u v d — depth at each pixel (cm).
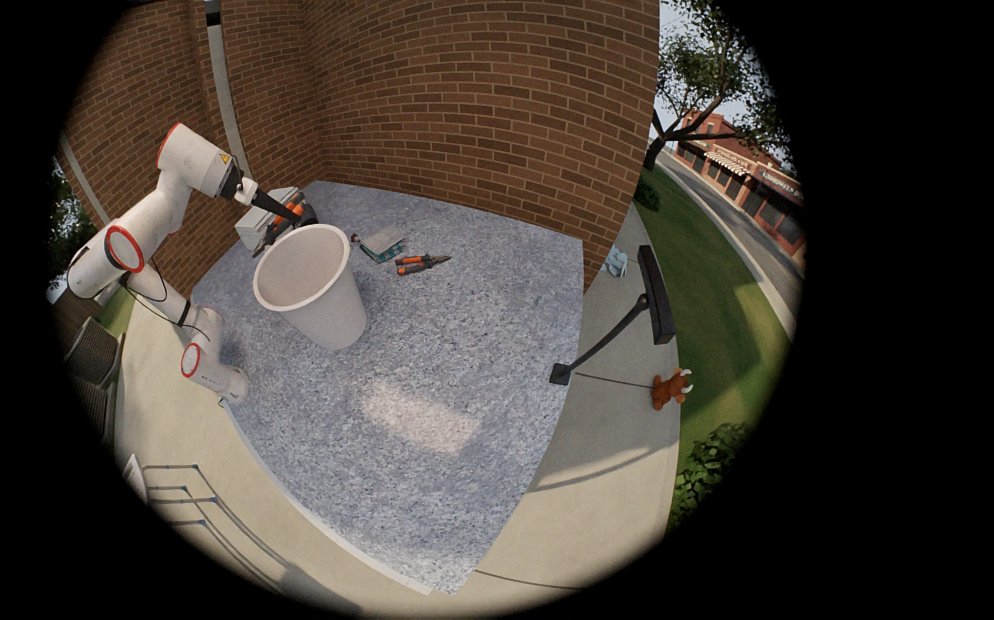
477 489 20.9
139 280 15.2
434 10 64.7
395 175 164.0
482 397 41.2
